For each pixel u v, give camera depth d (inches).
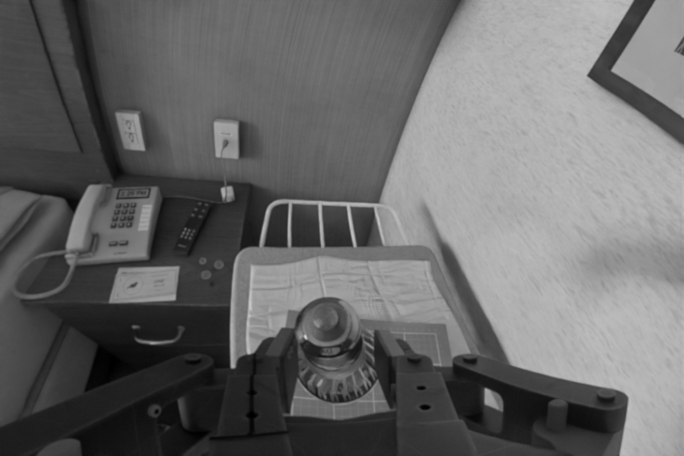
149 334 13.29
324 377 3.58
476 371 2.99
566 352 13.44
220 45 16.31
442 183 24.65
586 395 2.31
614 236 12.13
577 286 13.43
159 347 14.82
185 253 16.10
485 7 21.49
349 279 15.41
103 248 10.19
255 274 12.05
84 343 9.85
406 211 30.80
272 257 13.47
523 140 17.15
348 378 3.93
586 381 12.22
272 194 29.36
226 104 19.93
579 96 14.03
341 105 27.19
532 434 2.14
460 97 23.33
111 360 13.79
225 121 20.53
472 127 21.57
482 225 19.81
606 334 11.82
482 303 19.27
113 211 11.96
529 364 15.34
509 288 17.26
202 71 16.56
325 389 3.81
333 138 29.26
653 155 10.88
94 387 10.19
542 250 15.43
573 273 13.70
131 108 13.35
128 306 10.32
